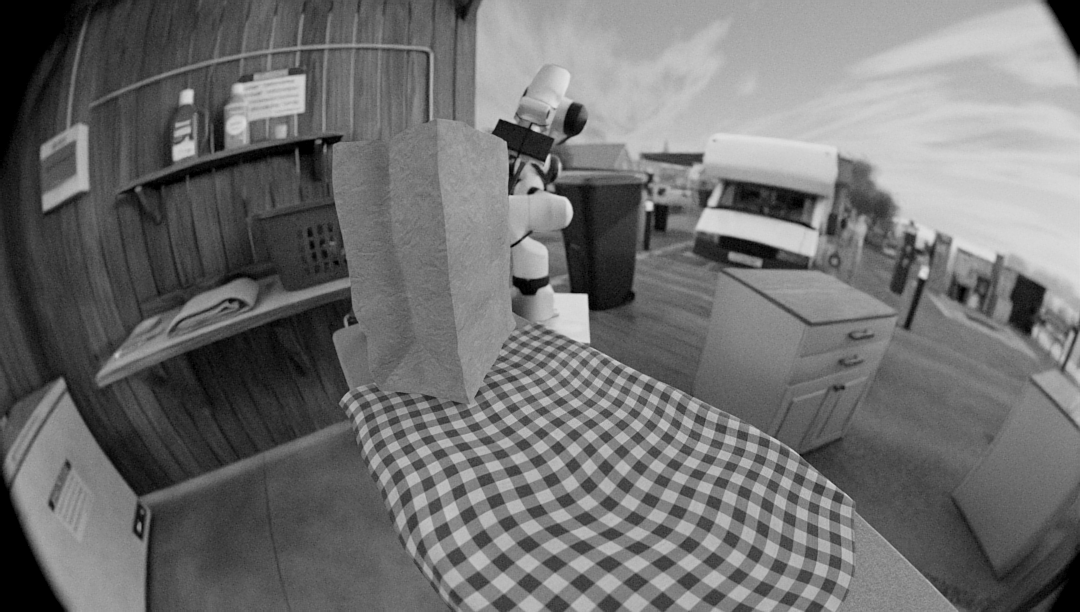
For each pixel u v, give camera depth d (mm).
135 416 532
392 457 320
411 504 265
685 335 2444
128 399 505
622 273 2813
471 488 297
